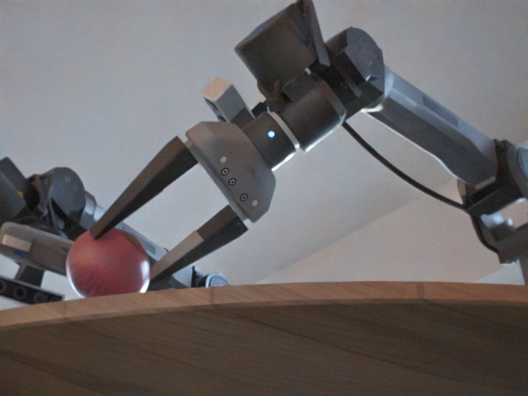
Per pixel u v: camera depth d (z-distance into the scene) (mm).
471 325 603
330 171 4658
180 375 627
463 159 1230
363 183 4738
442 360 620
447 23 3882
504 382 636
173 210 4898
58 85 4147
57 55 4000
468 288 596
